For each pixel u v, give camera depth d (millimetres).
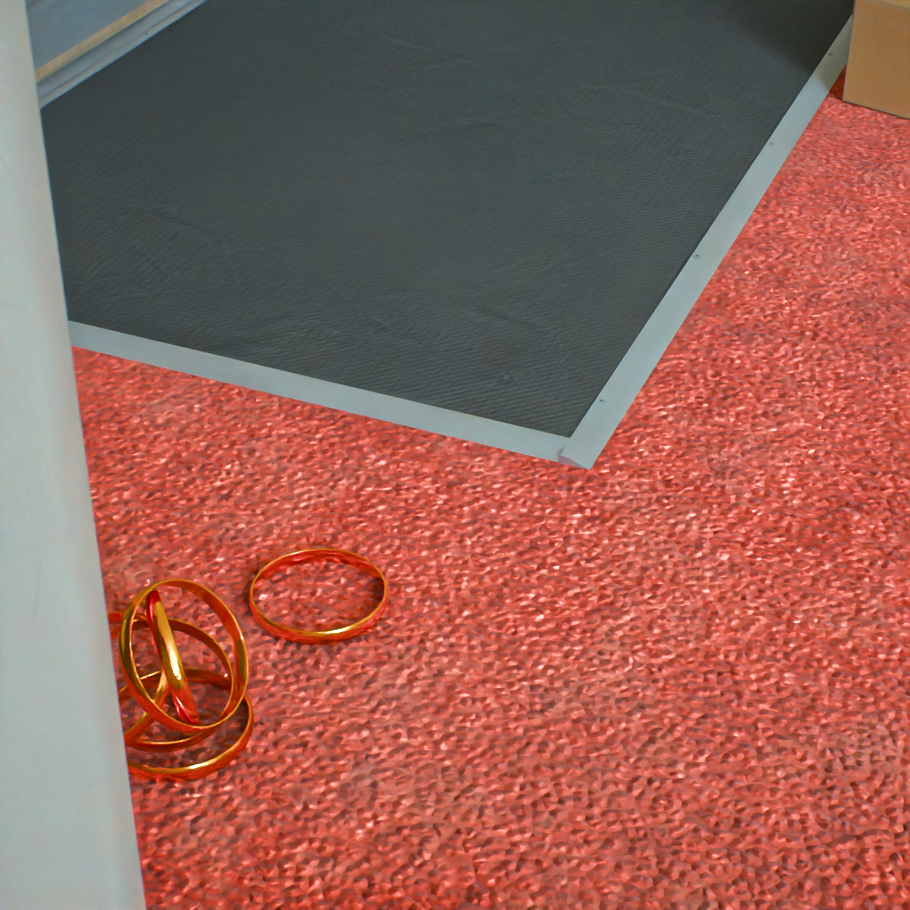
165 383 1026
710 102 1363
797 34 1484
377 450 972
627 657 832
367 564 878
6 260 198
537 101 1360
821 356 1061
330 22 1492
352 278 1124
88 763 244
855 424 1000
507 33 1477
